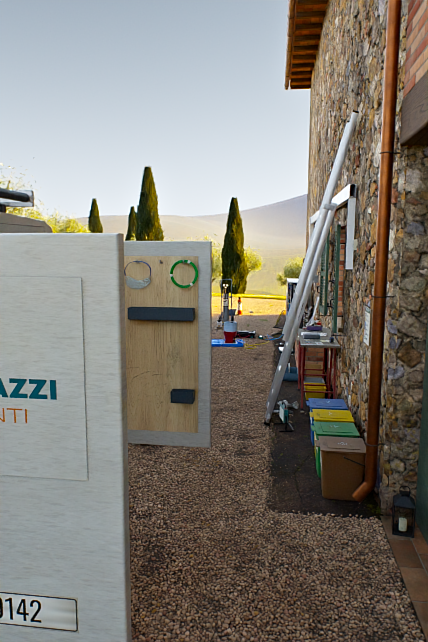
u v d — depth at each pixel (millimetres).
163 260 3044
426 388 3203
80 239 1256
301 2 8515
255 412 5584
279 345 9399
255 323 12086
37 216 32961
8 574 1417
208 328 3070
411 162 3124
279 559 2973
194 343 3090
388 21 3037
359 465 3595
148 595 2659
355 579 2788
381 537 3193
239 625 2447
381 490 3485
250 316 13293
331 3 7684
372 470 3408
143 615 2518
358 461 3591
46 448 1343
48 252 1272
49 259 1274
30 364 1316
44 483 1363
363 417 4194
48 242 1268
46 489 1365
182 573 2837
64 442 1334
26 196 2694
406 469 3390
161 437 3207
